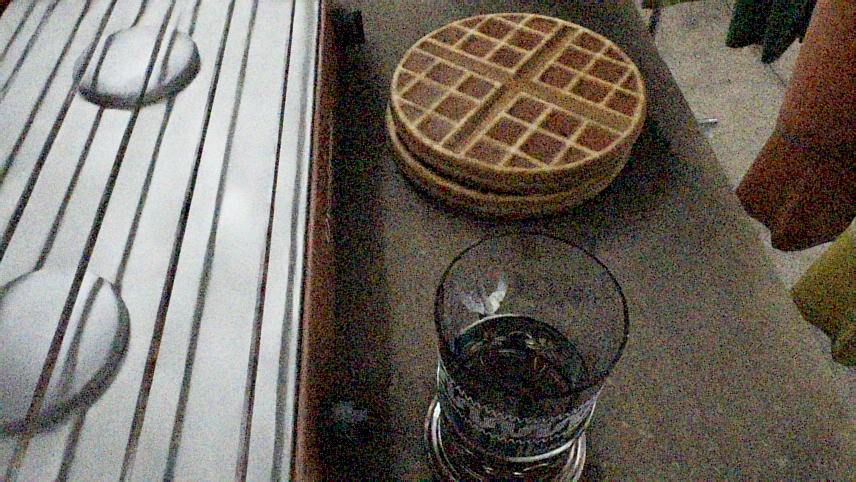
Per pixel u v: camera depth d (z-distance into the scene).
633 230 0.378
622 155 0.377
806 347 0.325
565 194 0.372
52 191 0.348
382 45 0.507
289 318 0.291
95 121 0.385
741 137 1.549
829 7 0.403
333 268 0.348
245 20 0.452
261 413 0.262
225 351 0.281
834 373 1.144
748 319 0.336
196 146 0.337
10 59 0.429
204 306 0.297
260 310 0.269
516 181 0.361
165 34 0.422
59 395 0.260
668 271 0.358
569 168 0.358
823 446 0.292
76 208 0.339
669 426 0.300
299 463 0.224
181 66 0.404
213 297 0.300
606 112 0.389
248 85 0.404
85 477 0.247
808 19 0.538
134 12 0.463
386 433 0.302
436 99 0.401
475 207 0.377
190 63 0.409
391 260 0.368
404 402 0.312
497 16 0.458
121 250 0.320
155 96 0.396
